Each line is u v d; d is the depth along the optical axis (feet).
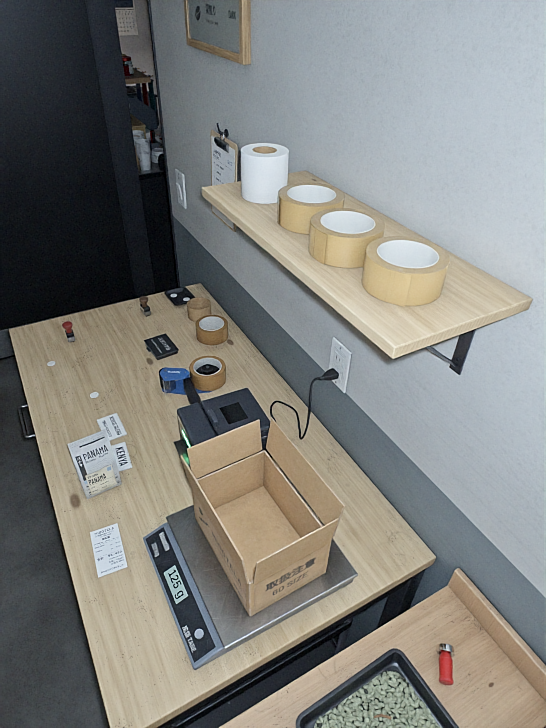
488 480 2.806
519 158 2.090
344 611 3.163
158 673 2.858
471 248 2.443
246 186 2.984
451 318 2.083
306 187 2.826
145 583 3.265
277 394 4.706
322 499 2.962
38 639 5.693
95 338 5.322
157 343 5.195
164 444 4.194
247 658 2.930
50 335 5.345
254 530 3.400
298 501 3.196
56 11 6.997
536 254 2.149
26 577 6.253
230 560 2.934
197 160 5.215
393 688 2.864
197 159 5.207
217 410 3.939
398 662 2.970
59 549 6.556
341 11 2.752
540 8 1.848
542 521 2.549
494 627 3.055
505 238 2.260
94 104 7.864
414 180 2.641
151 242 9.984
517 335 2.355
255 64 3.684
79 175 8.342
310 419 4.461
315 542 2.800
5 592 6.101
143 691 2.787
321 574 3.173
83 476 3.589
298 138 3.473
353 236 2.314
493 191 2.244
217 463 3.294
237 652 2.954
